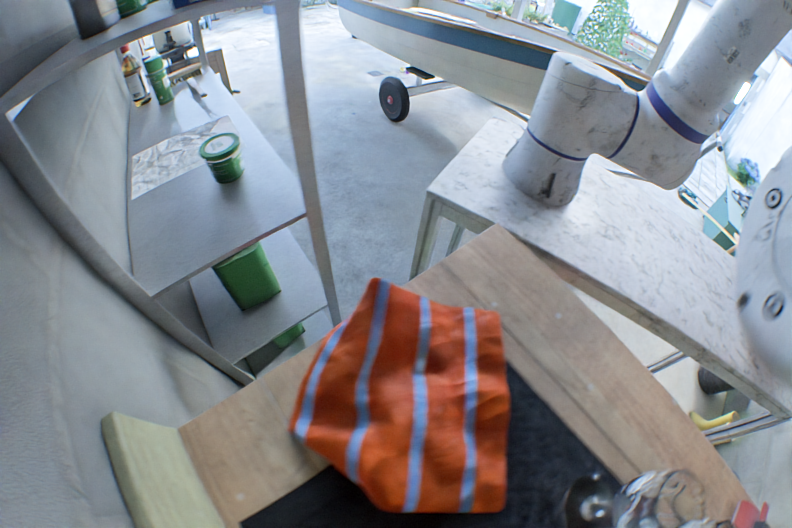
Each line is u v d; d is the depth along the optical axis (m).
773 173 0.061
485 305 0.426
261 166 0.592
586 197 0.646
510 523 0.253
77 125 0.320
